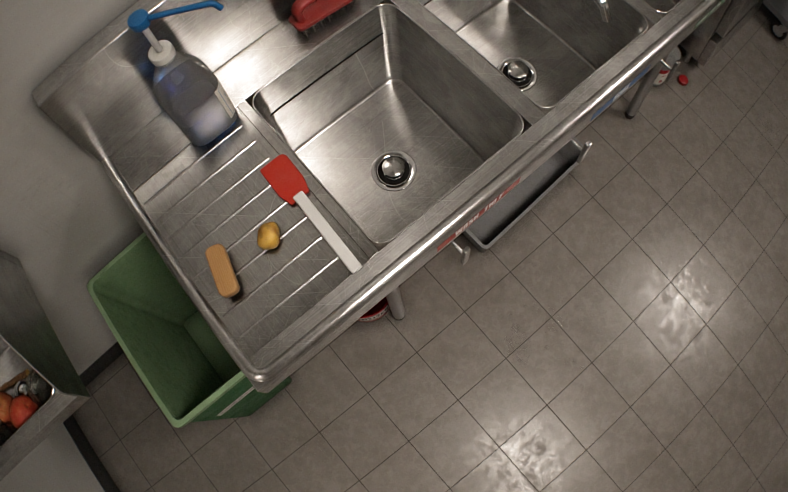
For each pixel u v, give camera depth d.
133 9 0.903
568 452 1.708
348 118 1.391
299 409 1.832
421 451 1.759
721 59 2.032
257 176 1.066
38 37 0.810
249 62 1.136
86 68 0.891
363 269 0.993
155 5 0.898
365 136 1.373
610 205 1.914
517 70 1.358
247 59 1.138
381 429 1.790
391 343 1.863
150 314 1.706
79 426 1.878
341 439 1.793
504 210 1.944
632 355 1.768
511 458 1.723
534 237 1.911
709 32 1.757
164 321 1.784
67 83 0.883
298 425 1.818
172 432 1.848
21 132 0.938
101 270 1.424
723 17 1.638
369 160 1.354
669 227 1.870
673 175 1.919
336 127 1.387
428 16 1.125
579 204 1.926
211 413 1.440
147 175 1.088
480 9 1.420
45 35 0.818
